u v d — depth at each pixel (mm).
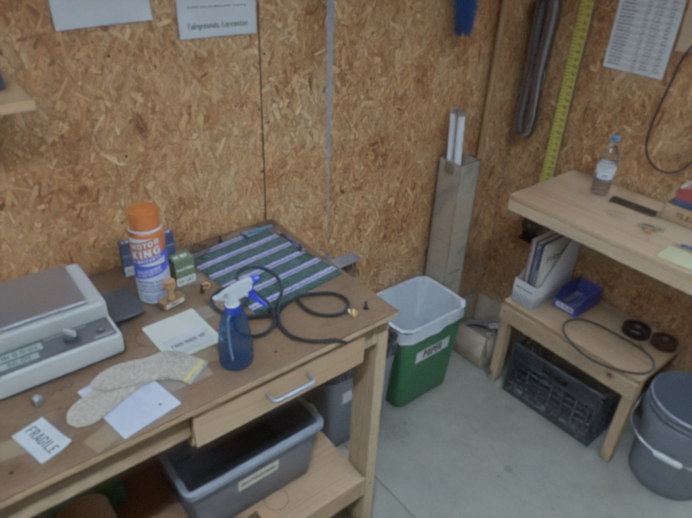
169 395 1212
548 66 2276
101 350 1267
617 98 2102
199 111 1566
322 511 1752
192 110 1552
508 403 2467
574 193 2126
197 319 1424
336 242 2122
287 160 1821
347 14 1724
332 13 1614
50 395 1201
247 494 1676
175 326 1399
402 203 2258
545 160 2398
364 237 2206
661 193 2081
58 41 1285
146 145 1515
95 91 1379
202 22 1462
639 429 2140
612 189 2167
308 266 1640
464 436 2307
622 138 2132
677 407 2203
